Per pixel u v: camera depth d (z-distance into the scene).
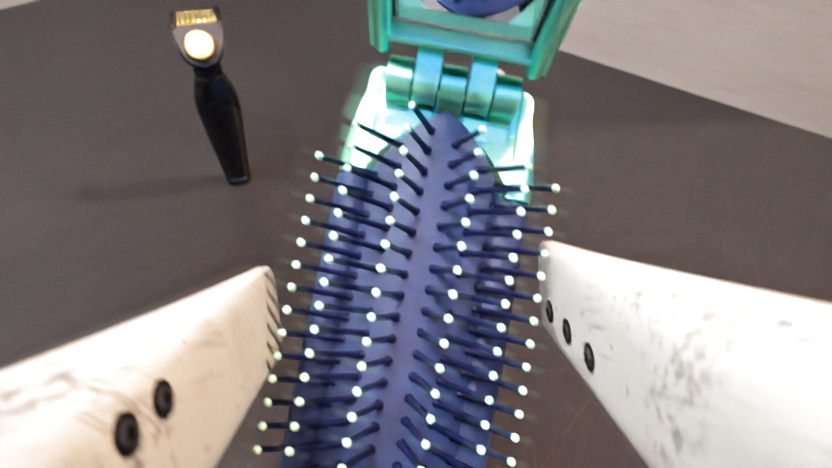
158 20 0.870
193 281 0.442
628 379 0.064
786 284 0.436
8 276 0.448
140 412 0.052
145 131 0.617
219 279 0.444
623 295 0.067
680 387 0.051
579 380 0.371
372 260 0.103
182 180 0.546
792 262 0.455
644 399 0.060
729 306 0.054
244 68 0.738
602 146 0.589
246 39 0.811
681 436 0.052
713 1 0.757
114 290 0.435
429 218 0.102
